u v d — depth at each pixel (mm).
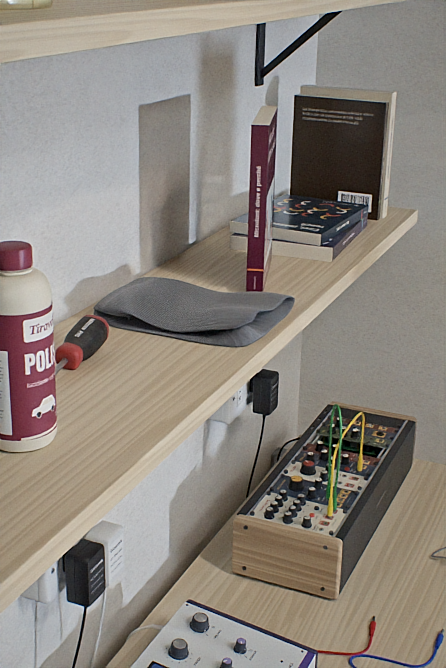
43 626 1246
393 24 1759
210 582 1515
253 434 1852
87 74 1132
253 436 1853
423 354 1933
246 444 1825
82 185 1161
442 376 1932
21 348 826
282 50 1669
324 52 1822
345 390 2024
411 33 1751
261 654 1302
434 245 1856
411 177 1833
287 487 1588
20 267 817
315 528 1479
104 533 1192
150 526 1494
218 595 1486
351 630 1417
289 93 1733
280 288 1292
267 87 1635
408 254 1881
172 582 1609
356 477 1620
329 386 2036
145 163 1293
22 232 1065
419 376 1951
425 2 1726
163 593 1582
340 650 1376
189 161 1412
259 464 1911
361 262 1417
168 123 1334
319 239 1404
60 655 1300
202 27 830
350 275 1375
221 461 1722
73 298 1184
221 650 1299
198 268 1363
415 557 1590
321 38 1816
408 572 1552
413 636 1408
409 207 1852
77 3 797
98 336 1056
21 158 1042
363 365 1991
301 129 1623
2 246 820
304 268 1375
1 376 834
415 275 1889
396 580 1531
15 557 718
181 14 792
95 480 823
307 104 1605
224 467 1740
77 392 981
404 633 1413
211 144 1471
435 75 1758
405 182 1840
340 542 1445
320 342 2012
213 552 1590
